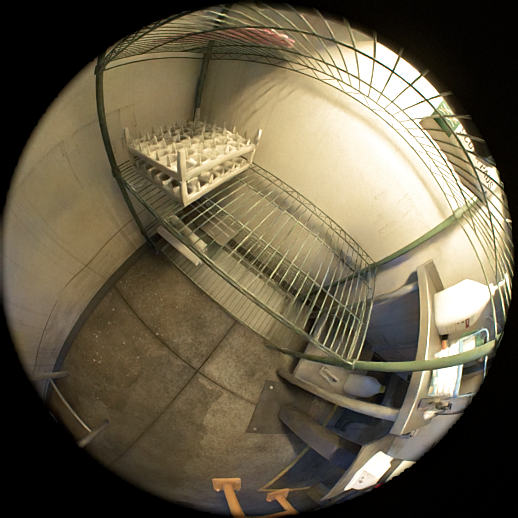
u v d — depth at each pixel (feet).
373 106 0.593
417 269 1.228
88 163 0.790
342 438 0.930
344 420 2.232
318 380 2.240
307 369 2.301
